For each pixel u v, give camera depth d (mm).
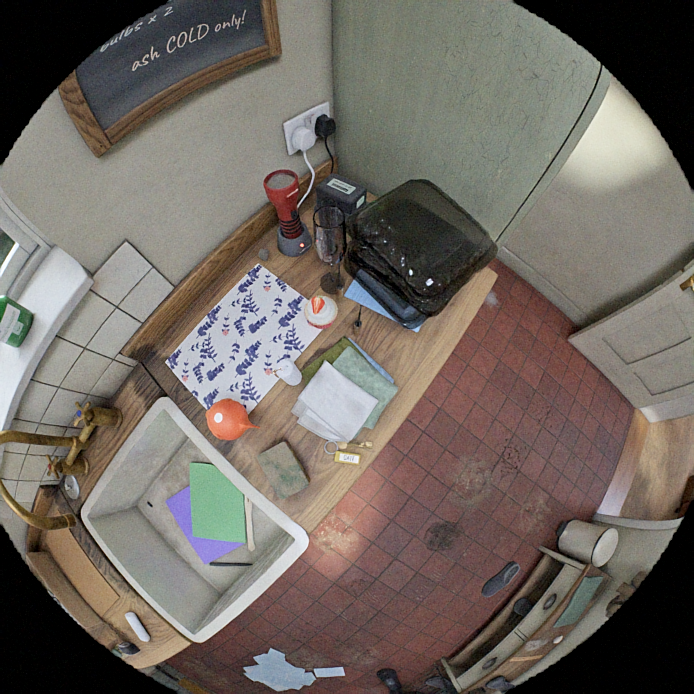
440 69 316
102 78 143
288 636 997
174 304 547
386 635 1001
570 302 1482
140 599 376
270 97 393
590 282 1265
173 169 359
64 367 370
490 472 1291
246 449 504
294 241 591
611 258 1045
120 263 380
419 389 540
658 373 1019
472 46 242
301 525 460
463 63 282
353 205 594
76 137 185
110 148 244
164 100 245
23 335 279
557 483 1244
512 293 1622
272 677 824
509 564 1095
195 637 361
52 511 418
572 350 1500
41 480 386
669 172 400
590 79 149
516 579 1073
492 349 1503
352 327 581
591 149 732
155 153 312
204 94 297
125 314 452
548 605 712
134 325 489
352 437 498
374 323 584
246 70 311
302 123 494
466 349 1504
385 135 520
